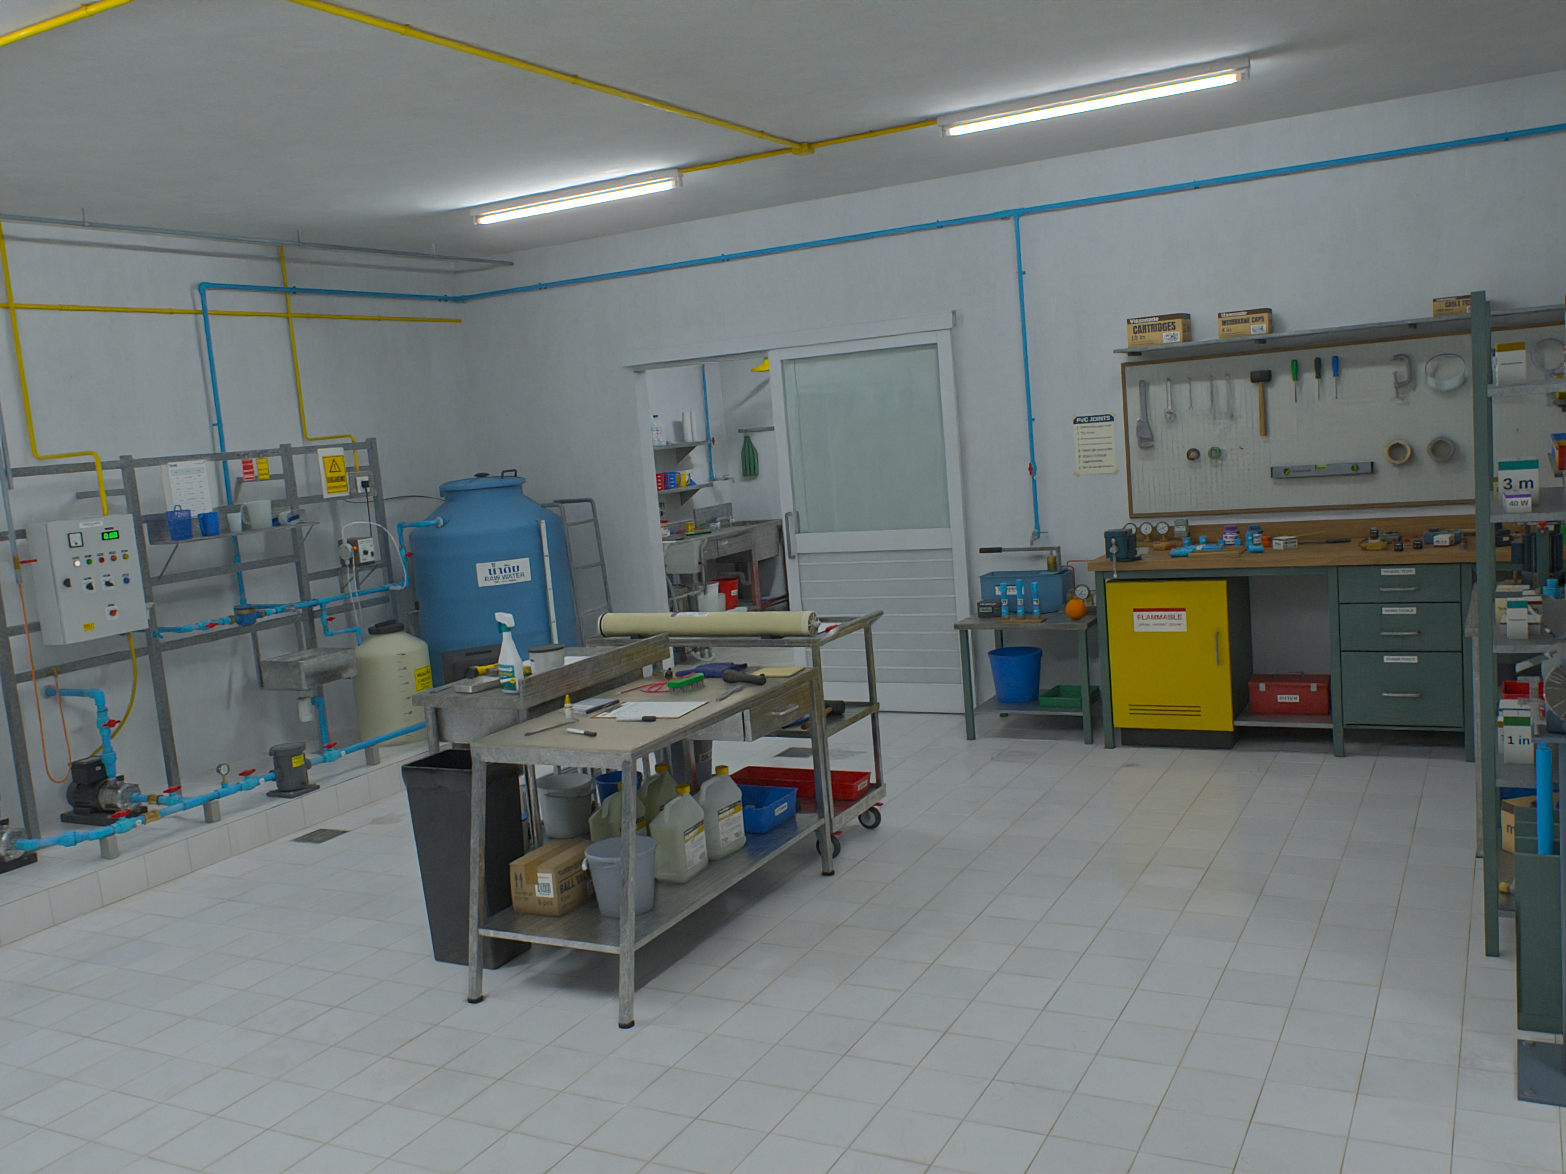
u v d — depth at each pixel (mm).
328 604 7711
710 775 5764
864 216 7306
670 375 10867
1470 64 5468
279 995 4331
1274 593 6604
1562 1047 3288
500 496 7781
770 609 11661
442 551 7584
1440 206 6021
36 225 6223
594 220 7486
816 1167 3068
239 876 5629
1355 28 4733
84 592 5798
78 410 6390
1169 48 4786
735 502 11663
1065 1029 3632
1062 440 6982
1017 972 4019
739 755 6945
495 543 7565
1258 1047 3443
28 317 6182
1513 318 5954
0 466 5573
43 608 5760
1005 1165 3010
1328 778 5674
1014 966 4064
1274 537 6479
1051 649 7180
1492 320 5993
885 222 7255
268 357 7368
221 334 7103
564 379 8396
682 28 4041
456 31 3880
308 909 5139
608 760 3939
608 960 4384
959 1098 3318
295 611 6825
